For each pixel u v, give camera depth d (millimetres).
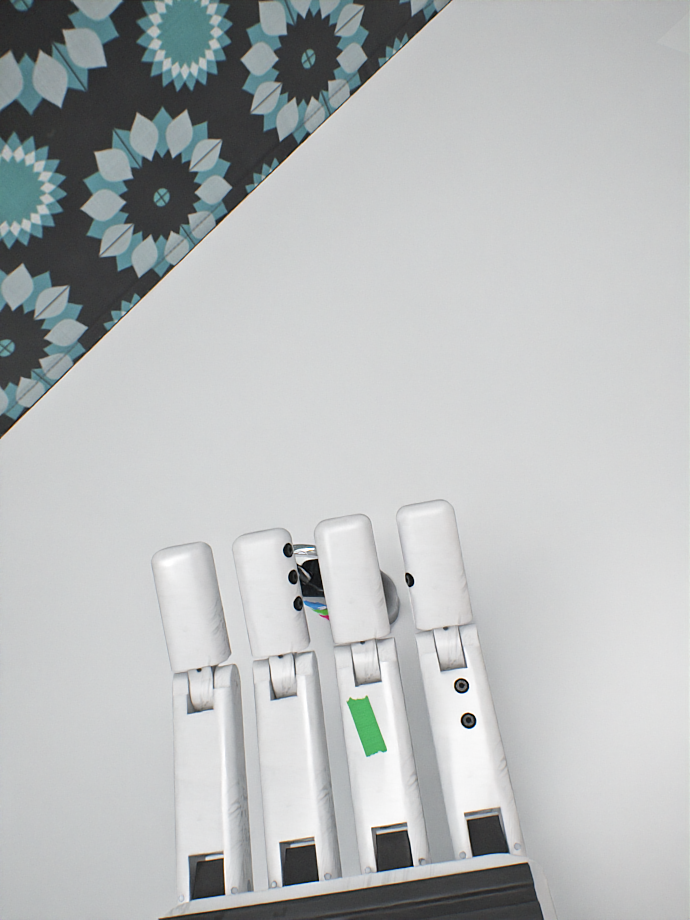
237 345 356
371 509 298
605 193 330
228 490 322
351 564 176
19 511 353
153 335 376
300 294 358
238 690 184
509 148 359
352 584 176
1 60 283
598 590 259
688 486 265
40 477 358
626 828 226
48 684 308
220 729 172
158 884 260
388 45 409
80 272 358
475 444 297
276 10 351
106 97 319
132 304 389
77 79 306
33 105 300
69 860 274
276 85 374
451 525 175
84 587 323
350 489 305
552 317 311
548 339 307
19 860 279
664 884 217
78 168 328
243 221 392
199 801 165
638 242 314
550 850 230
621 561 261
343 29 382
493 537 278
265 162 396
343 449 314
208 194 383
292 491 313
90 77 309
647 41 362
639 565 258
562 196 337
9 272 333
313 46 376
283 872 158
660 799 227
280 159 402
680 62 350
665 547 258
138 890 262
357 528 175
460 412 305
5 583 337
